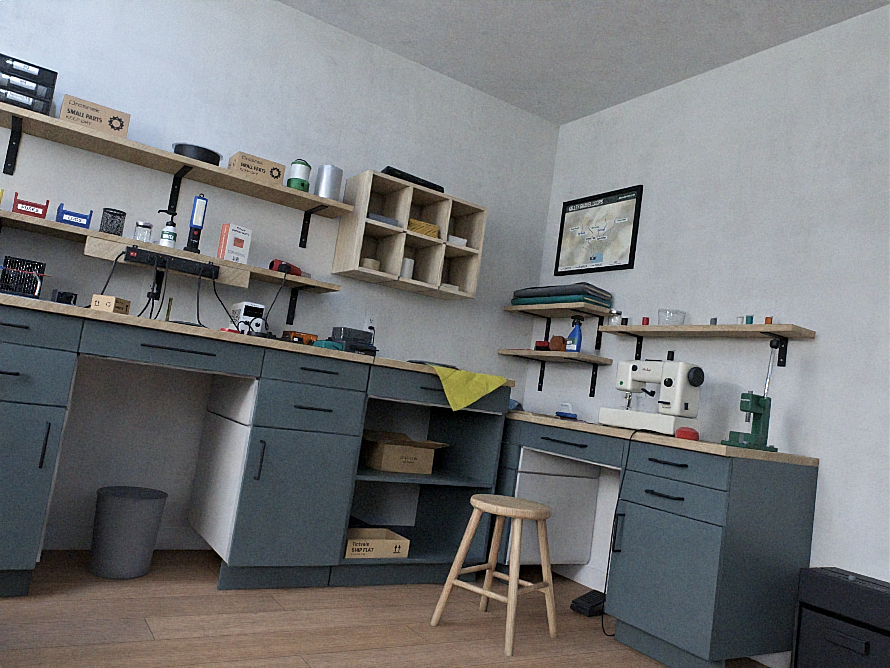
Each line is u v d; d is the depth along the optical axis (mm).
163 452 2838
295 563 2499
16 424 2035
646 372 2735
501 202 3788
